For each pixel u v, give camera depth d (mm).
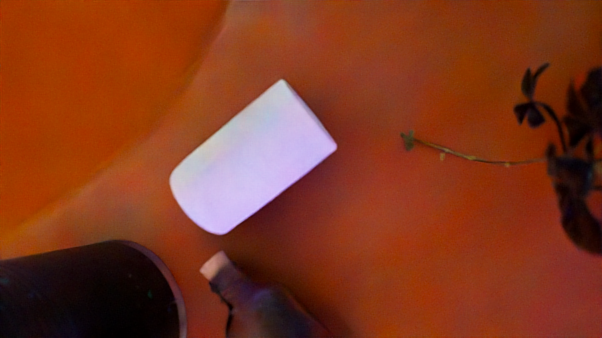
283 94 160
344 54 199
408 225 184
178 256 214
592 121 108
